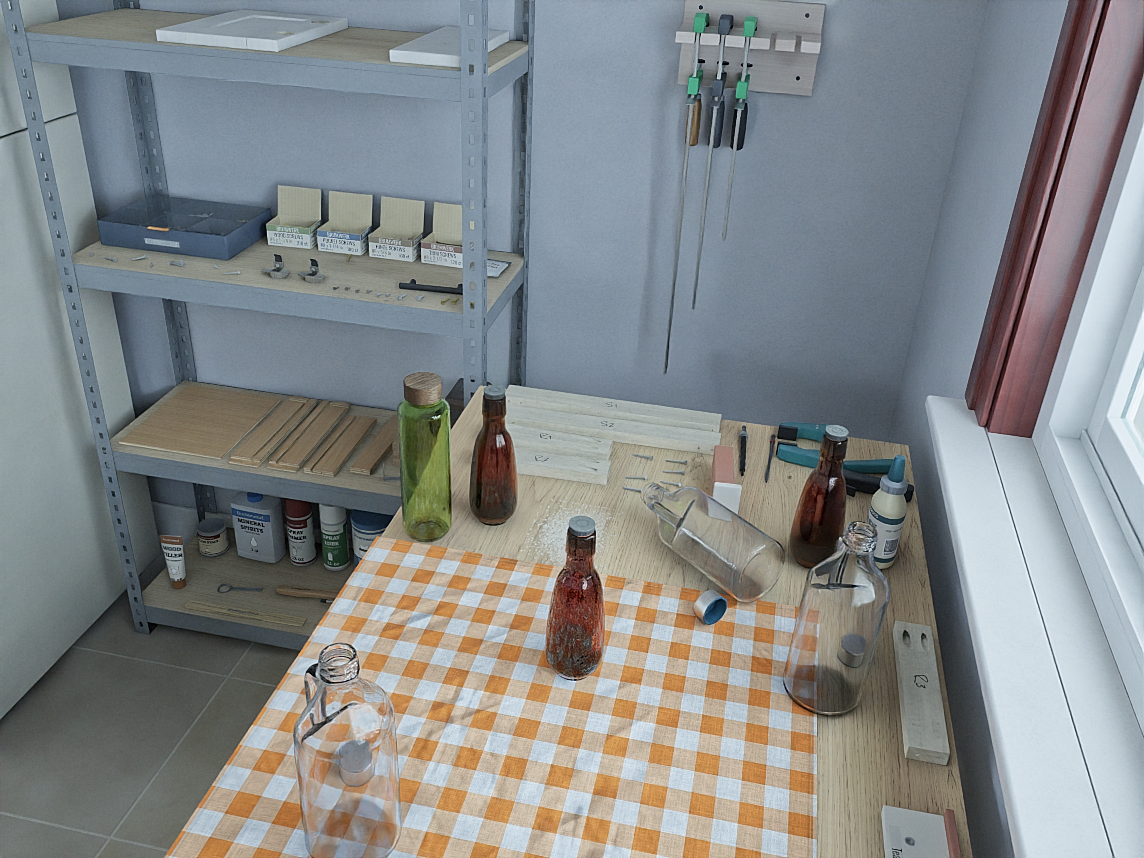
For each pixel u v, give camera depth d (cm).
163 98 219.0
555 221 213.7
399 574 135.1
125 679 233.7
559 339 226.7
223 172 224.3
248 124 217.7
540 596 132.5
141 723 222.4
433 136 210.5
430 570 136.2
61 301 216.8
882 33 183.9
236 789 103.3
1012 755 84.8
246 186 224.8
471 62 165.6
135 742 217.7
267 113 215.7
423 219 212.9
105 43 177.4
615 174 206.3
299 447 224.4
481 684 118.0
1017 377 129.7
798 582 137.9
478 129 170.6
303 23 190.9
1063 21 118.5
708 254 210.2
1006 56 156.3
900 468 135.3
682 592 134.6
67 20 192.7
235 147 220.9
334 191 214.9
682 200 194.4
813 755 110.9
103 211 235.4
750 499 155.5
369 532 244.5
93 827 198.6
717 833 101.4
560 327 225.2
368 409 243.6
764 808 104.4
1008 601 102.9
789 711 116.5
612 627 127.8
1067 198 118.3
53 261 212.6
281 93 212.9
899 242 201.0
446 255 208.1
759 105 194.2
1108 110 113.1
